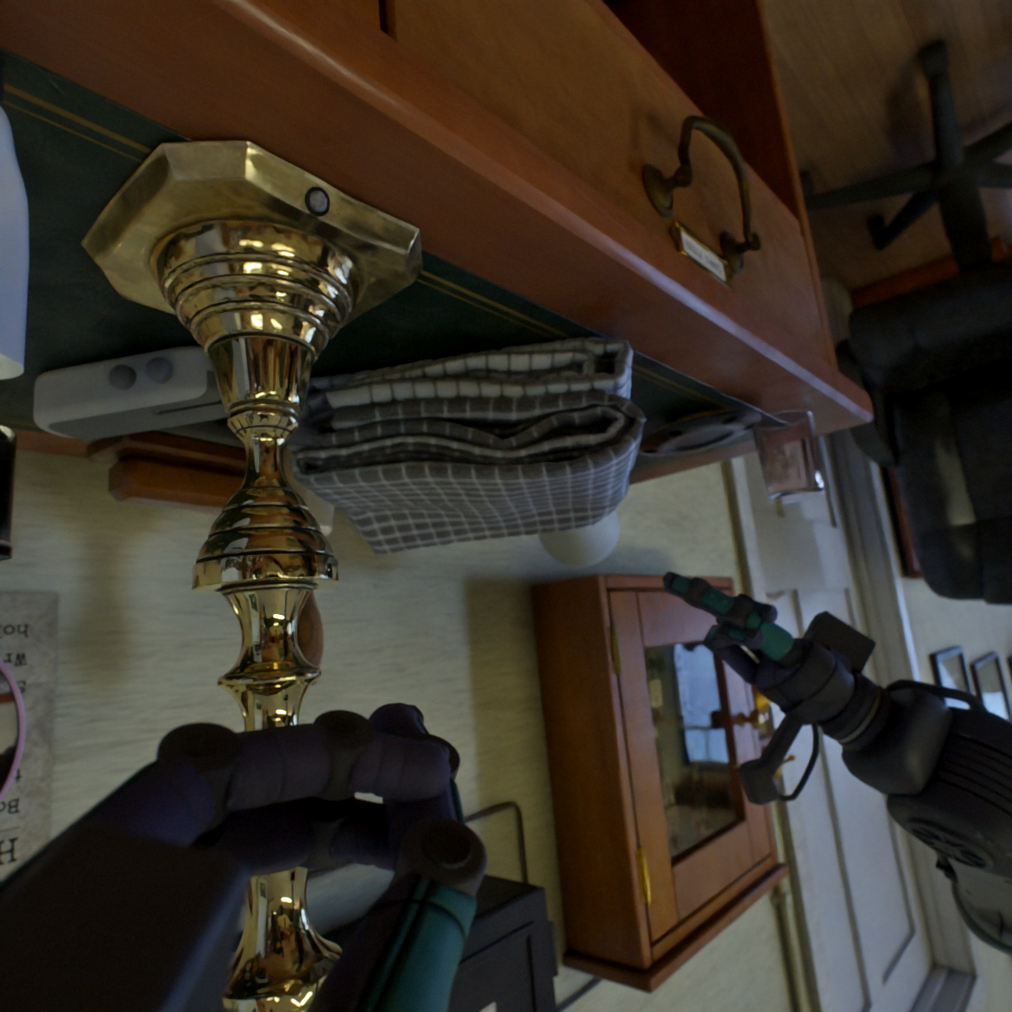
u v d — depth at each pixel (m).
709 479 1.183
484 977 0.499
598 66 0.315
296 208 0.200
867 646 0.357
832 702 0.333
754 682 0.371
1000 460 1.620
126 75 0.162
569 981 0.690
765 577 1.481
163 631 0.469
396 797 0.112
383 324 0.295
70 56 0.155
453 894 0.096
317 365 0.329
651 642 0.760
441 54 0.225
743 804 0.847
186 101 0.170
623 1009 0.743
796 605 1.615
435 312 0.289
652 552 0.987
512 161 0.215
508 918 0.528
